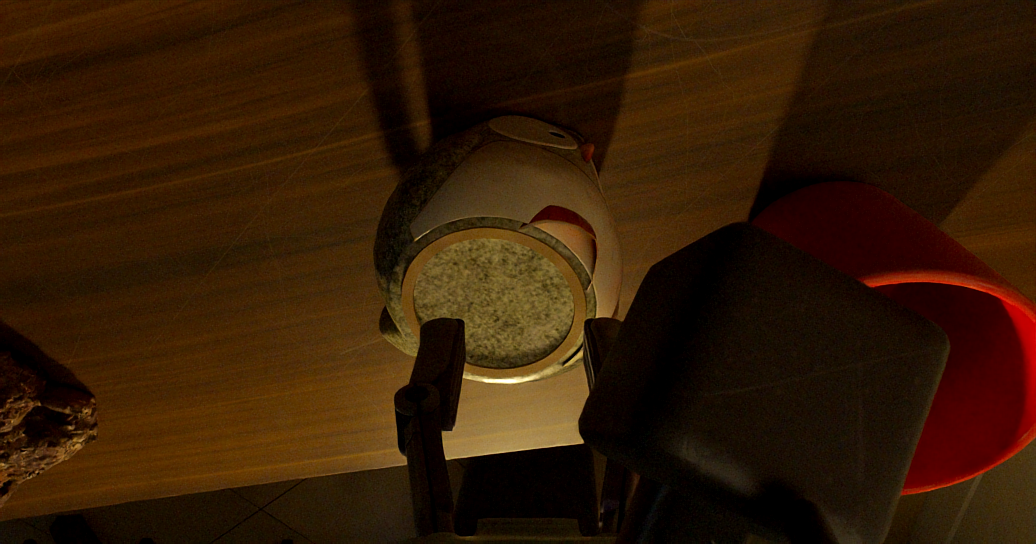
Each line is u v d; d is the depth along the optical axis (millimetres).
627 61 309
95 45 326
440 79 320
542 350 283
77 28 322
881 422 65
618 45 305
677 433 62
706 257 67
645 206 345
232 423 452
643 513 79
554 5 299
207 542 2287
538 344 282
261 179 355
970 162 322
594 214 266
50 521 2279
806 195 321
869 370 65
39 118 348
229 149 348
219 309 403
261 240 375
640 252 360
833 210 297
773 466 62
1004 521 1614
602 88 316
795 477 62
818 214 298
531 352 284
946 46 296
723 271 65
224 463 473
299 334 408
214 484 485
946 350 67
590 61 310
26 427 431
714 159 330
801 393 64
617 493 161
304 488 2114
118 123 345
